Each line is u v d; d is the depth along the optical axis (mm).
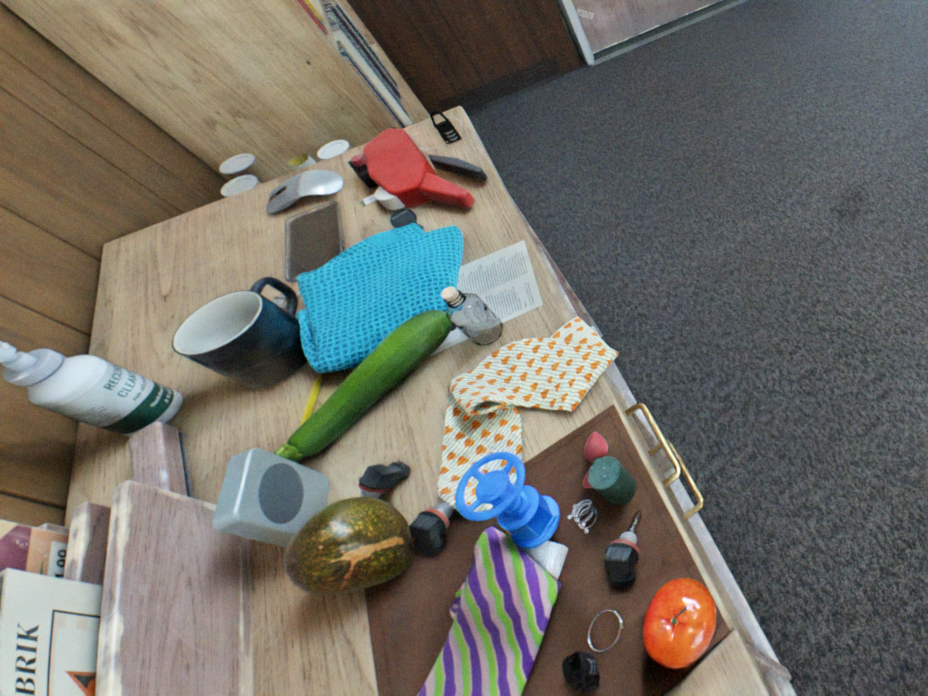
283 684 517
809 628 1192
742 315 1696
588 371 678
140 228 971
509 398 661
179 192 1123
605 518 586
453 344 729
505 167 2173
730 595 1181
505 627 513
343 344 691
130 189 1004
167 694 451
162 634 471
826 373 1563
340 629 540
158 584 490
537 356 703
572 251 1888
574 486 608
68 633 428
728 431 1471
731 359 1604
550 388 675
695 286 1773
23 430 636
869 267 1788
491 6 2212
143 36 1100
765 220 1935
